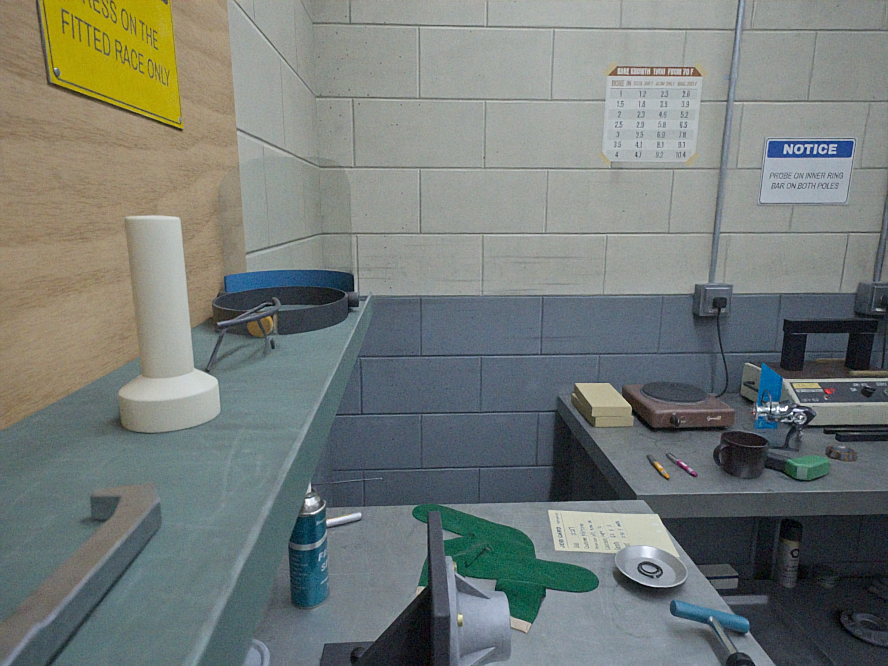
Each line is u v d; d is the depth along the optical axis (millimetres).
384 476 2019
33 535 256
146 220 357
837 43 1803
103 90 501
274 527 256
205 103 754
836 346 2011
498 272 1892
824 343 2006
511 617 867
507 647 656
